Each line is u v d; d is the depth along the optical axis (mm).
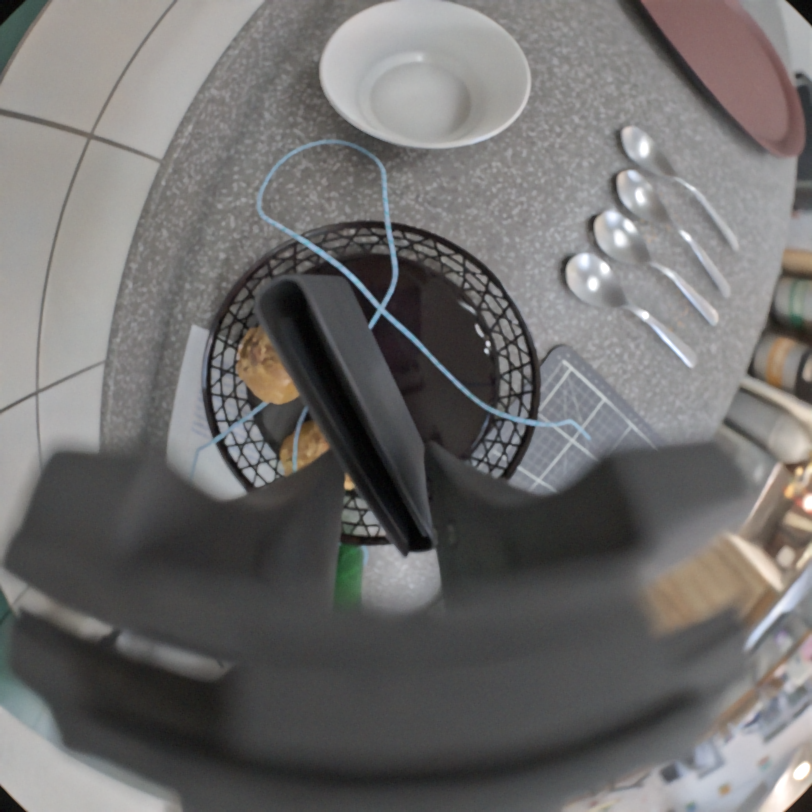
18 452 127
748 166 215
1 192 58
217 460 315
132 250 183
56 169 85
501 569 55
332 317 114
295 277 97
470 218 253
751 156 209
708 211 231
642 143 221
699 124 206
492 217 253
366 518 341
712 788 2572
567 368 293
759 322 283
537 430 312
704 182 231
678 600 1086
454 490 89
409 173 239
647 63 185
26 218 82
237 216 243
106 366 209
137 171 146
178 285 258
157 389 289
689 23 137
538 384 248
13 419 118
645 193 239
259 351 223
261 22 131
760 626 640
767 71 133
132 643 349
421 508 129
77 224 121
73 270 136
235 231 247
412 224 254
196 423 301
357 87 196
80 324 162
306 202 244
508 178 241
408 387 294
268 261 220
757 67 137
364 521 312
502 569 54
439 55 189
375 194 244
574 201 247
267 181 235
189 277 257
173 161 165
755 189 225
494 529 59
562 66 198
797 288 927
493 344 284
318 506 89
